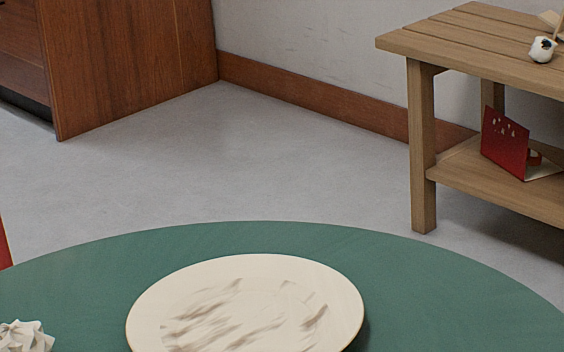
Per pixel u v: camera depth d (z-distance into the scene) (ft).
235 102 10.656
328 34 9.788
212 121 10.273
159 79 10.697
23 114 10.840
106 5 10.027
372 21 9.303
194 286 2.888
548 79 6.669
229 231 3.231
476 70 6.990
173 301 2.832
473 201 8.450
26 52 10.006
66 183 9.306
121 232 8.435
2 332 2.585
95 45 10.075
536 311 2.723
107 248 3.192
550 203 7.220
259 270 2.931
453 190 8.643
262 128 10.034
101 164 9.600
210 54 11.043
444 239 7.958
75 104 10.113
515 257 7.646
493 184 7.534
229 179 9.130
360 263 3.009
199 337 2.710
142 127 10.278
